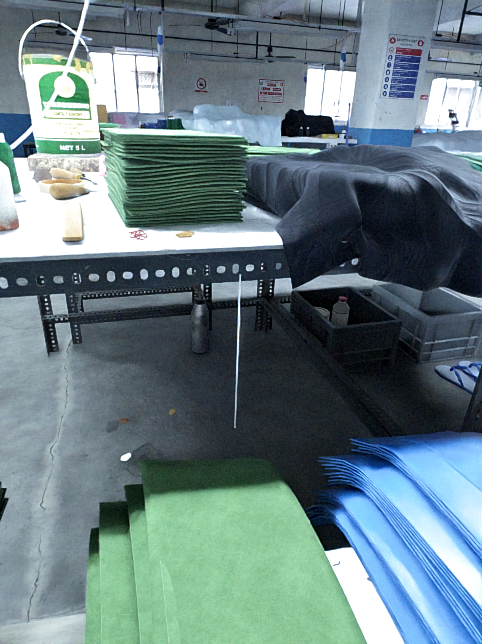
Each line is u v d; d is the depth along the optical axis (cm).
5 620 83.0
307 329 180.6
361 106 469.5
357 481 54.3
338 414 145.6
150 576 38.4
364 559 45.7
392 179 57.5
